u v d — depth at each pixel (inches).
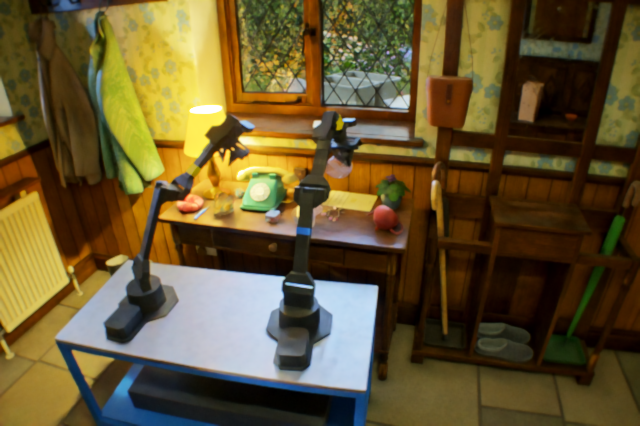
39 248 83.99
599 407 66.33
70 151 82.86
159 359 47.51
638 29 53.29
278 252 67.45
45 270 86.30
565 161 64.66
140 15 71.63
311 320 50.30
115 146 77.89
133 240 98.16
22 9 76.31
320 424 53.32
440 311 78.66
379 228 63.84
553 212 62.65
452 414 67.54
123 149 77.34
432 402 69.97
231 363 47.16
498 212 62.99
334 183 77.48
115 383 73.73
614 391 68.96
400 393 72.02
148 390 57.93
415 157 70.96
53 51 74.35
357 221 66.98
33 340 82.81
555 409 66.78
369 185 75.87
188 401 56.46
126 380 64.16
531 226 59.35
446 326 76.45
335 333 51.38
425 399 70.61
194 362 47.21
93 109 81.23
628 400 67.05
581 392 69.41
